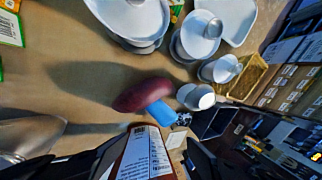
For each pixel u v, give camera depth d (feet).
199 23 0.325
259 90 2.921
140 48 0.415
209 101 0.479
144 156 0.395
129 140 0.473
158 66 0.531
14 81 0.323
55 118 0.386
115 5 0.213
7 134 0.236
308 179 3.976
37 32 0.300
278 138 2.484
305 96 2.446
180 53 0.438
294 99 2.478
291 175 4.310
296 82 2.489
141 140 0.477
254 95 3.004
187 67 0.624
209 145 3.842
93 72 0.410
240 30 0.667
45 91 0.369
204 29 0.306
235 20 0.620
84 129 0.500
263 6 0.690
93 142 0.557
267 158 5.240
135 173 0.321
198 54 0.402
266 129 2.733
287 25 5.361
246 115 2.940
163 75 0.570
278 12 0.797
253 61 0.671
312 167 3.998
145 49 0.414
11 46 0.290
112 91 0.480
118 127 0.589
